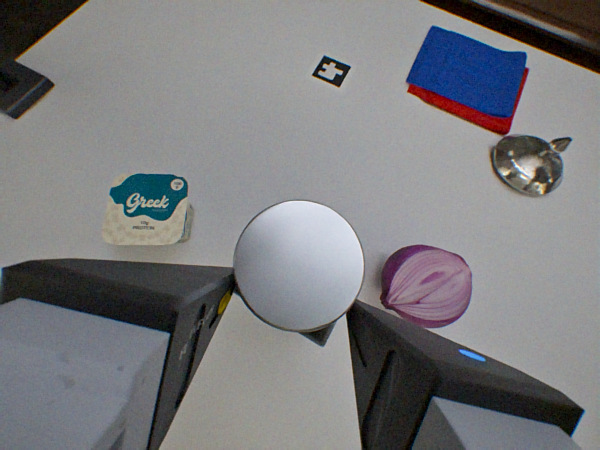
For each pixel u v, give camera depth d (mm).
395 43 354
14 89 281
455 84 326
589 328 251
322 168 287
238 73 321
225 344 227
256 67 326
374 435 55
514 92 315
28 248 242
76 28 328
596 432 224
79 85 302
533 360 239
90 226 252
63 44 319
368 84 329
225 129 295
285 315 69
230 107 305
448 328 243
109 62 315
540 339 245
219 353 225
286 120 304
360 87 326
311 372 225
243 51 333
